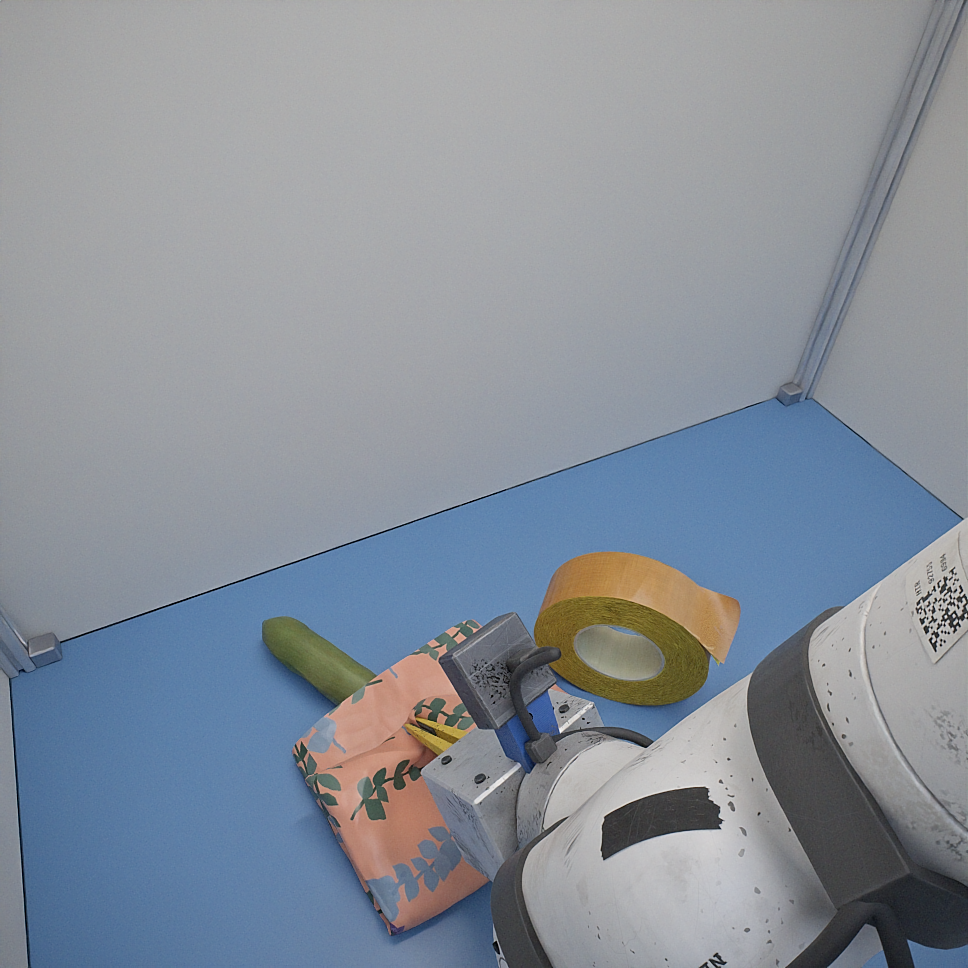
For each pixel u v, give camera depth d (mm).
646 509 763
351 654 638
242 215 480
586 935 223
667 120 578
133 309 487
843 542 738
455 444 702
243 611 666
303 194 489
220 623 657
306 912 500
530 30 487
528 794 364
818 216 725
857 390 833
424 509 741
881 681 172
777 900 198
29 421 504
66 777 560
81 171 424
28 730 585
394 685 580
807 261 761
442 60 474
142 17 392
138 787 556
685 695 576
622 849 216
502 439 727
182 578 656
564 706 419
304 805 549
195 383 541
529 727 369
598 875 220
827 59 609
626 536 737
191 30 405
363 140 484
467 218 554
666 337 739
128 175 436
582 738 378
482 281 597
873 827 171
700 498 776
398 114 483
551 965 251
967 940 182
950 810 160
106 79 402
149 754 574
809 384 873
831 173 695
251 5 410
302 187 486
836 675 187
